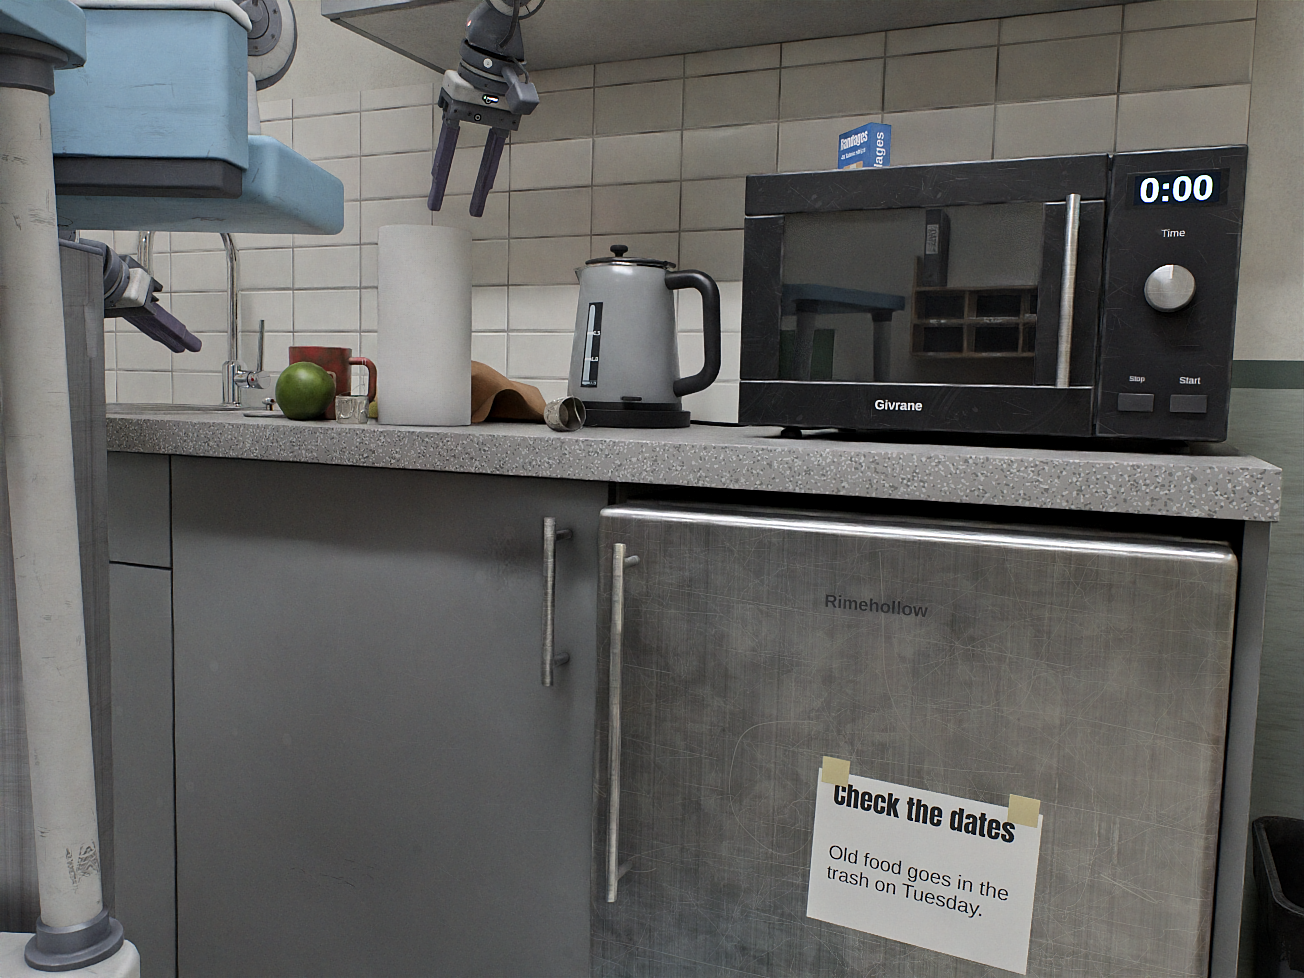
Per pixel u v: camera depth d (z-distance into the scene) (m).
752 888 1.018
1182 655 0.854
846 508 1.047
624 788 1.067
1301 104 1.321
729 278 1.627
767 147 1.589
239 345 1.950
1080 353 1.036
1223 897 0.890
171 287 2.091
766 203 1.152
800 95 1.563
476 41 1.113
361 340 1.915
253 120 0.833
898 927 0.963
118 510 1.384
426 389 1.271
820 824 0.986
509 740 1.166
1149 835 0.873
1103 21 1.395
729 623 1.009
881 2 1.400
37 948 0.631
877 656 0.954
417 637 1.206
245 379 1.926
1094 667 0.881
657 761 1.050
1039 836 0.908
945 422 1.092
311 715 1.277
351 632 1.243
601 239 1.709
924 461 0.925
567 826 1.143
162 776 1.386
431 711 1.205
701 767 1.031
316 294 1.948
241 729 1.324
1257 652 0.867
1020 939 0.920
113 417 1.321
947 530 0.930
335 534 1.243
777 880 1.008
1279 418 1.354
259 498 1.286
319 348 1.422
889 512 1.019
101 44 0.733
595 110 1.698
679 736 1.038
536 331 1.769
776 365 1.160
